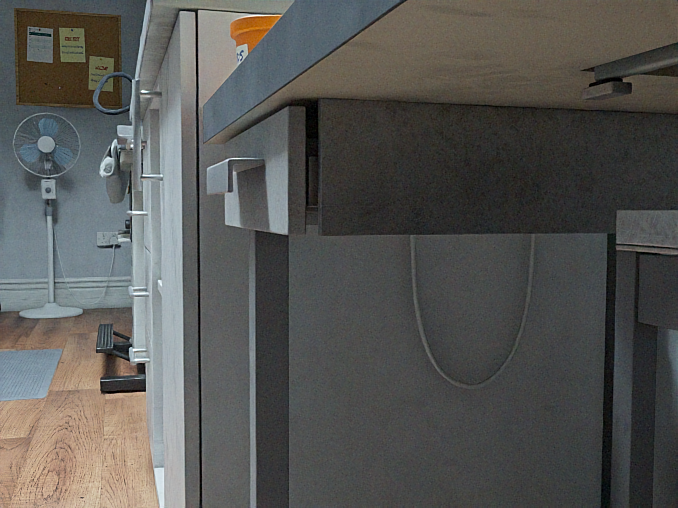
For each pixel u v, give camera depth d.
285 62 0.416
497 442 0.989
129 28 4.881
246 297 0.883
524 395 0.996
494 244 0.970
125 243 4.955
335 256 0.911
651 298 0.862
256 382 0.762
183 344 0.869
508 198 0.508
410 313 0.943
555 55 0.336
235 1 0.858
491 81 0.406
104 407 2.480
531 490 1.007
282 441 0.773
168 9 0.852
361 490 0.939
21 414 2.394
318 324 0.910
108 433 2.195
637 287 0.883
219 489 0.888
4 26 4.673
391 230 0.485
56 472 1.872
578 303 1.010
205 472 0.882
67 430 2.224
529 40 0.306
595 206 0.527
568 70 0.373
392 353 0.939
